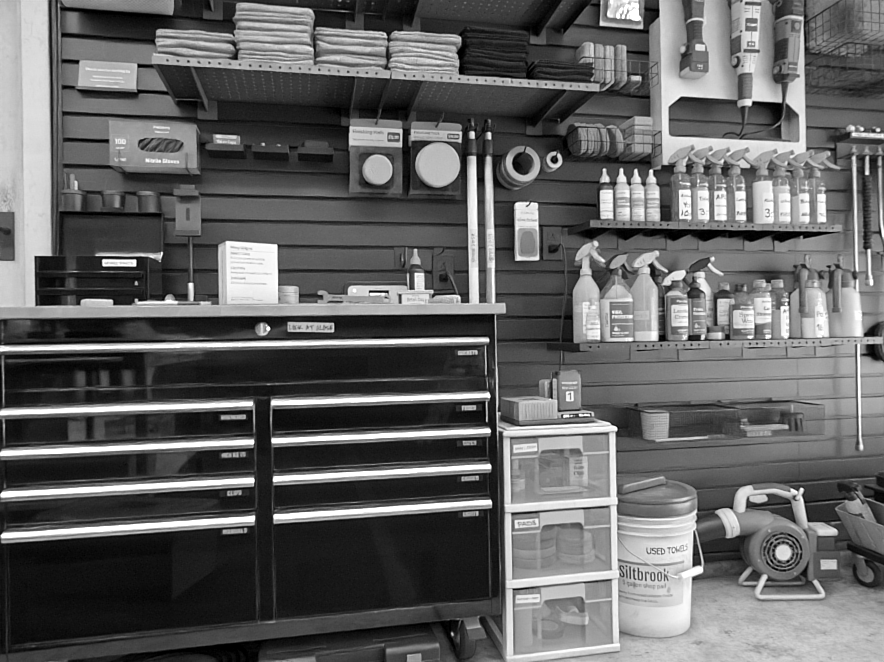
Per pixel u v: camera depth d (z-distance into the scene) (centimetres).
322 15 200.5
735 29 215.1
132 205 189.3
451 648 177.0
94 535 142.2
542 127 214.5
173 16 193.2
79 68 186.0
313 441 151.6
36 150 184.2
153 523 145.2
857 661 166.4
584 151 207.7
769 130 231.4
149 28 190.5
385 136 194.0
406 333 159.4
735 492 227.8
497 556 163.6
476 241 200.7
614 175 219.5
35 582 142.7
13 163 197.9
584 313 195.6
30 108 183.9
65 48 186.0
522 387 214.0
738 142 220.6
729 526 206.9
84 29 187.1
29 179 183.8
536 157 201.1
